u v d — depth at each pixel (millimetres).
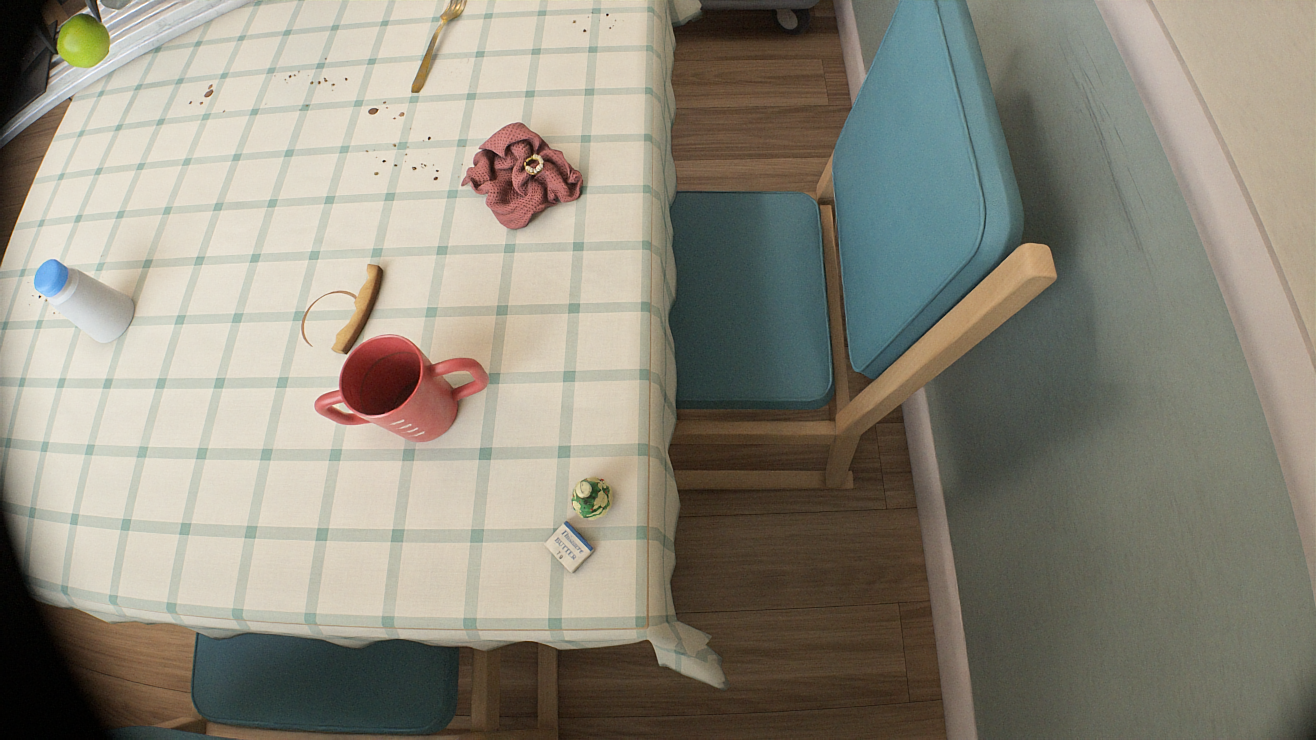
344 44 837
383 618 536
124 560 545
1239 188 479
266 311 662
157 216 716
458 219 714
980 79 606
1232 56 482
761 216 1055
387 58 824
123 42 809
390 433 608
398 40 838
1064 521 775
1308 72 406
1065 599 767
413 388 623
